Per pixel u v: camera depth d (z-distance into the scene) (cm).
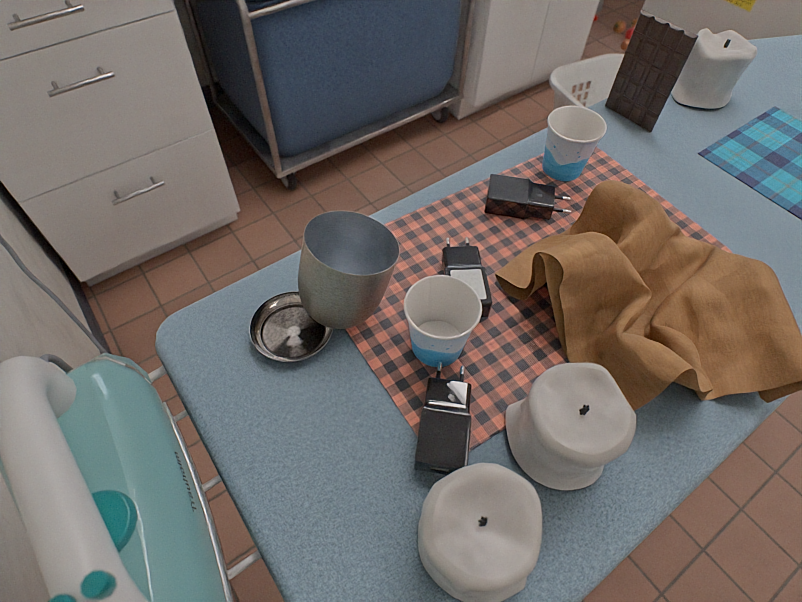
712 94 64.6
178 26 116.7
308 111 162.0
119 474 32.8
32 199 123.4
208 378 43.1
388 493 38.0
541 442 33.7
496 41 182.0
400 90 179.4
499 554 29.5
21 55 102.9
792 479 128.3
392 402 42.2
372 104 176.1
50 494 25.7
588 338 44.3
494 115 213.1
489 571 28.8
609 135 62.9
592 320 43.9
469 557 29.3
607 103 65.7
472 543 29.9
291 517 36.9
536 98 220.6
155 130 130.1
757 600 112.8
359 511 37.2
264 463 39.1
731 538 120.1
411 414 41.4
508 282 48.6
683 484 38.8
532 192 53.4
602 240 41.5
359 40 155.5
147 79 120.5
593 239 41.7
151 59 118.0
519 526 30.2
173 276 161.8
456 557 29.1
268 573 114.3
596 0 199.6
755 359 41.6
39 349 86.9
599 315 43.7
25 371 30.4
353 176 190.0
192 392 42.4
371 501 37.6
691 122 64.8
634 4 271.8
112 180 132.2
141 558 30.1
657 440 40.7
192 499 36.5
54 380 33.7
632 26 253.5
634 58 60.1
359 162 194.6
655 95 60.3
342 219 44.2
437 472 38.3
